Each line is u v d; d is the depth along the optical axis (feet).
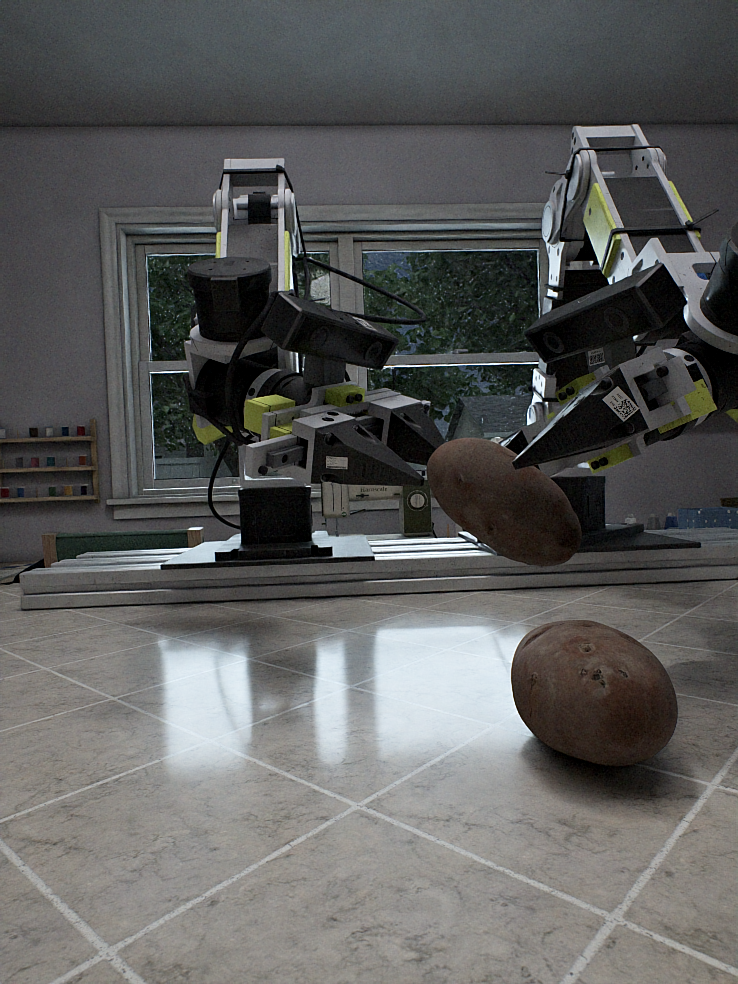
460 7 6.400
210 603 2.307
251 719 1.188
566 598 2.180
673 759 0.970
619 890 0.676
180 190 8.404
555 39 6.928
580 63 7.356
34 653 1.706
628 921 0.629
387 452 1.412
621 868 0.712
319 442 1.372
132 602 2.312
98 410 8.435
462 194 8.616
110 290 8.358
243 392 1.656
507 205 8.603
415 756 1.010
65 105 7.828
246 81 7.477
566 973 0.567
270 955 0.601
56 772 0.997
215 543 2.912
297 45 6.882
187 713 1.230
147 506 8.470
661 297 1.241
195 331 1.668
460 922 0.636
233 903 0.676
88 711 1.259
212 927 0.641
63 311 8.369
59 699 1.335
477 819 0.822
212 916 0.657
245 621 1.999
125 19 6.407
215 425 1.712
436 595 2.311
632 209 1.853
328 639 1.746
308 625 1.917
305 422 1.389
